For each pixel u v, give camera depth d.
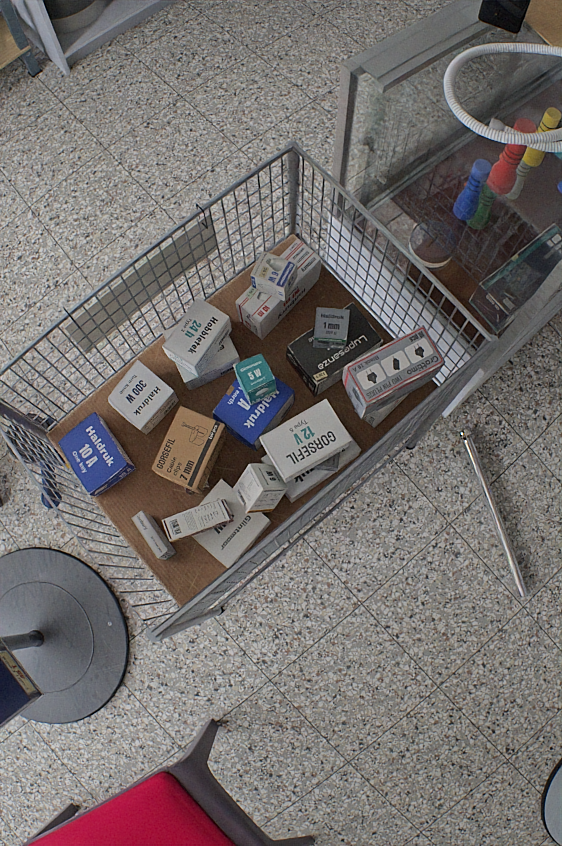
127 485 1.249
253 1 2.165
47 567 1.678
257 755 1.585
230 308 1.331
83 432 1.217
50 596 1.655
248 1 2.165
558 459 1.768
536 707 1.608
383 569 1.703
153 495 1.245
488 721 1.602
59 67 2.089
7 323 1.862
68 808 1.492
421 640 1.658
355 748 1.590
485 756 1.578
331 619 1.673
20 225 1.939
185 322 1.192
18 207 1.955
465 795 1.551
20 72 2.099
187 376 1.236
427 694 1.624
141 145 2.003
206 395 1.290
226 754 1.585
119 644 1.635
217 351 1.247
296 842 1.360
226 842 1.139
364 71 0.987
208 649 1.653
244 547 1.164
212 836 1.136
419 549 1.715
